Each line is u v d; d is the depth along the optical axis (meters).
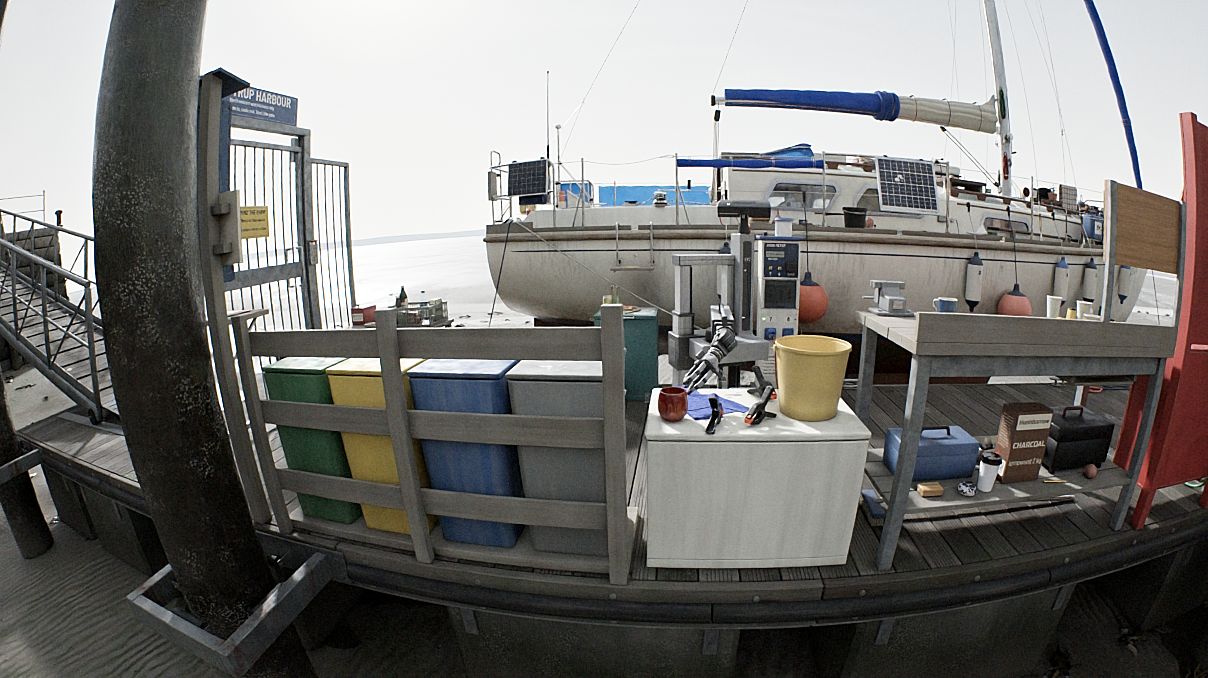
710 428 1.619
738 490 1.633
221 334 1.654
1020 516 1.755
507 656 1.962
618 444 1.519
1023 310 3.459
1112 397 3.031
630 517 2.014
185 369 1.249
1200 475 1.353
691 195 6.365
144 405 1.130
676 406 1.670
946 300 1.732
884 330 1.638
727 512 1.656
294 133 2.990
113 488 1.982
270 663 1.472
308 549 1.783
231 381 1.714
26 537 1.946
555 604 1.647
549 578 1.682
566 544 1.753
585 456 1.645
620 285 4.341
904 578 1.531
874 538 1.799
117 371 1.081
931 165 3.529
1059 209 4.034
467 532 1.793
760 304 3.519
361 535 1.814
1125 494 1.423
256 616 1.332
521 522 1.675
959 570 1.509
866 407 1.957
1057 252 3.541
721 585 1.622
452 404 1.650
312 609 2.259
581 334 1.494
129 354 1.083
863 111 4.685
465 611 1.902
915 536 1.769
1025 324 1.311
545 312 4.990
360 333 1.577
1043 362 1.366
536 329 1.505
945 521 1.836
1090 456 1.534
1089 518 1.600
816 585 1.570
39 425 2.528
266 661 1.458
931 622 1.710
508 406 1.721
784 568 1.686
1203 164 1.050
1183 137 1.052
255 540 1.546
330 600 2.435
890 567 1.590
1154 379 1.304
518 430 1.591
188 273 1.247
